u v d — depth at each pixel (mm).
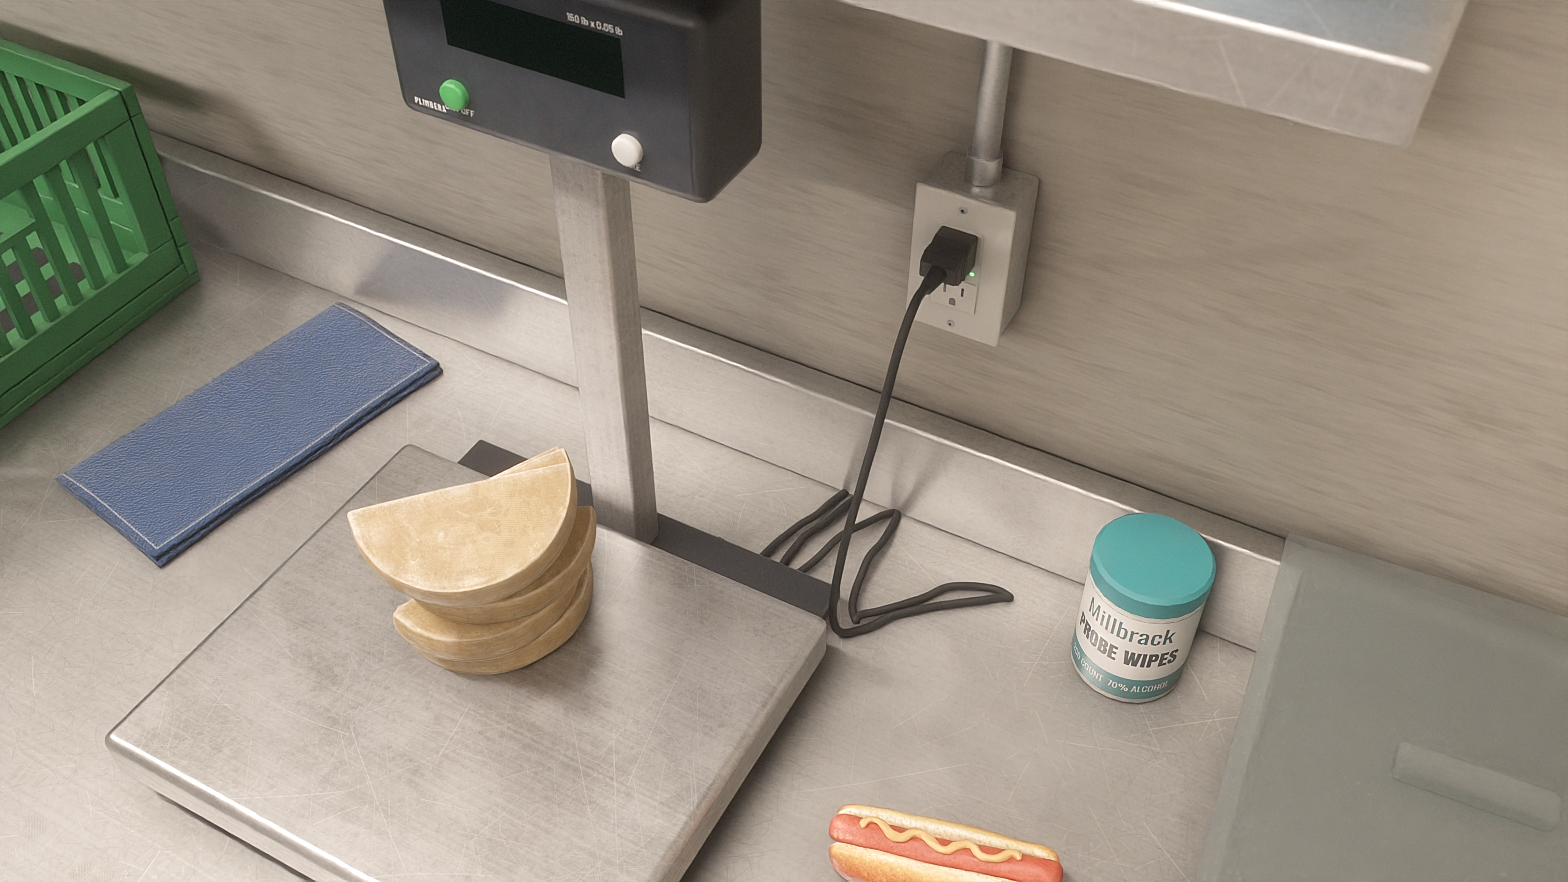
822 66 984
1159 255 949
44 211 1221
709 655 1002
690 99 765
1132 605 984
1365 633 1027
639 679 987
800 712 1052
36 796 998
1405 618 1001
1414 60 510
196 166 1368
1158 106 882
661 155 800
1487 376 890
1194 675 1079
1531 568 964
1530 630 985
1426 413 927
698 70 752
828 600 1091
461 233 1288
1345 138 838
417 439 1250
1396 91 517
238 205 1372
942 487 1145
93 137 1236
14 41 1439
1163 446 1051
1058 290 1007
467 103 847
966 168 944
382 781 928
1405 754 1031
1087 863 968
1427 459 949
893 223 1041
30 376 1263
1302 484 1012
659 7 741
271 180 1351
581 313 963
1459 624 988
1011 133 945
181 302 1380
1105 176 931
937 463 1130
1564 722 991
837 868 935
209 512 1173
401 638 1010
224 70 1305
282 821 907
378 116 1242
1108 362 1026
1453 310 873
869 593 1132
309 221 1333
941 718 1050
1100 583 1000
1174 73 554
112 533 1170
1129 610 989
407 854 892
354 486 1210
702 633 1015
